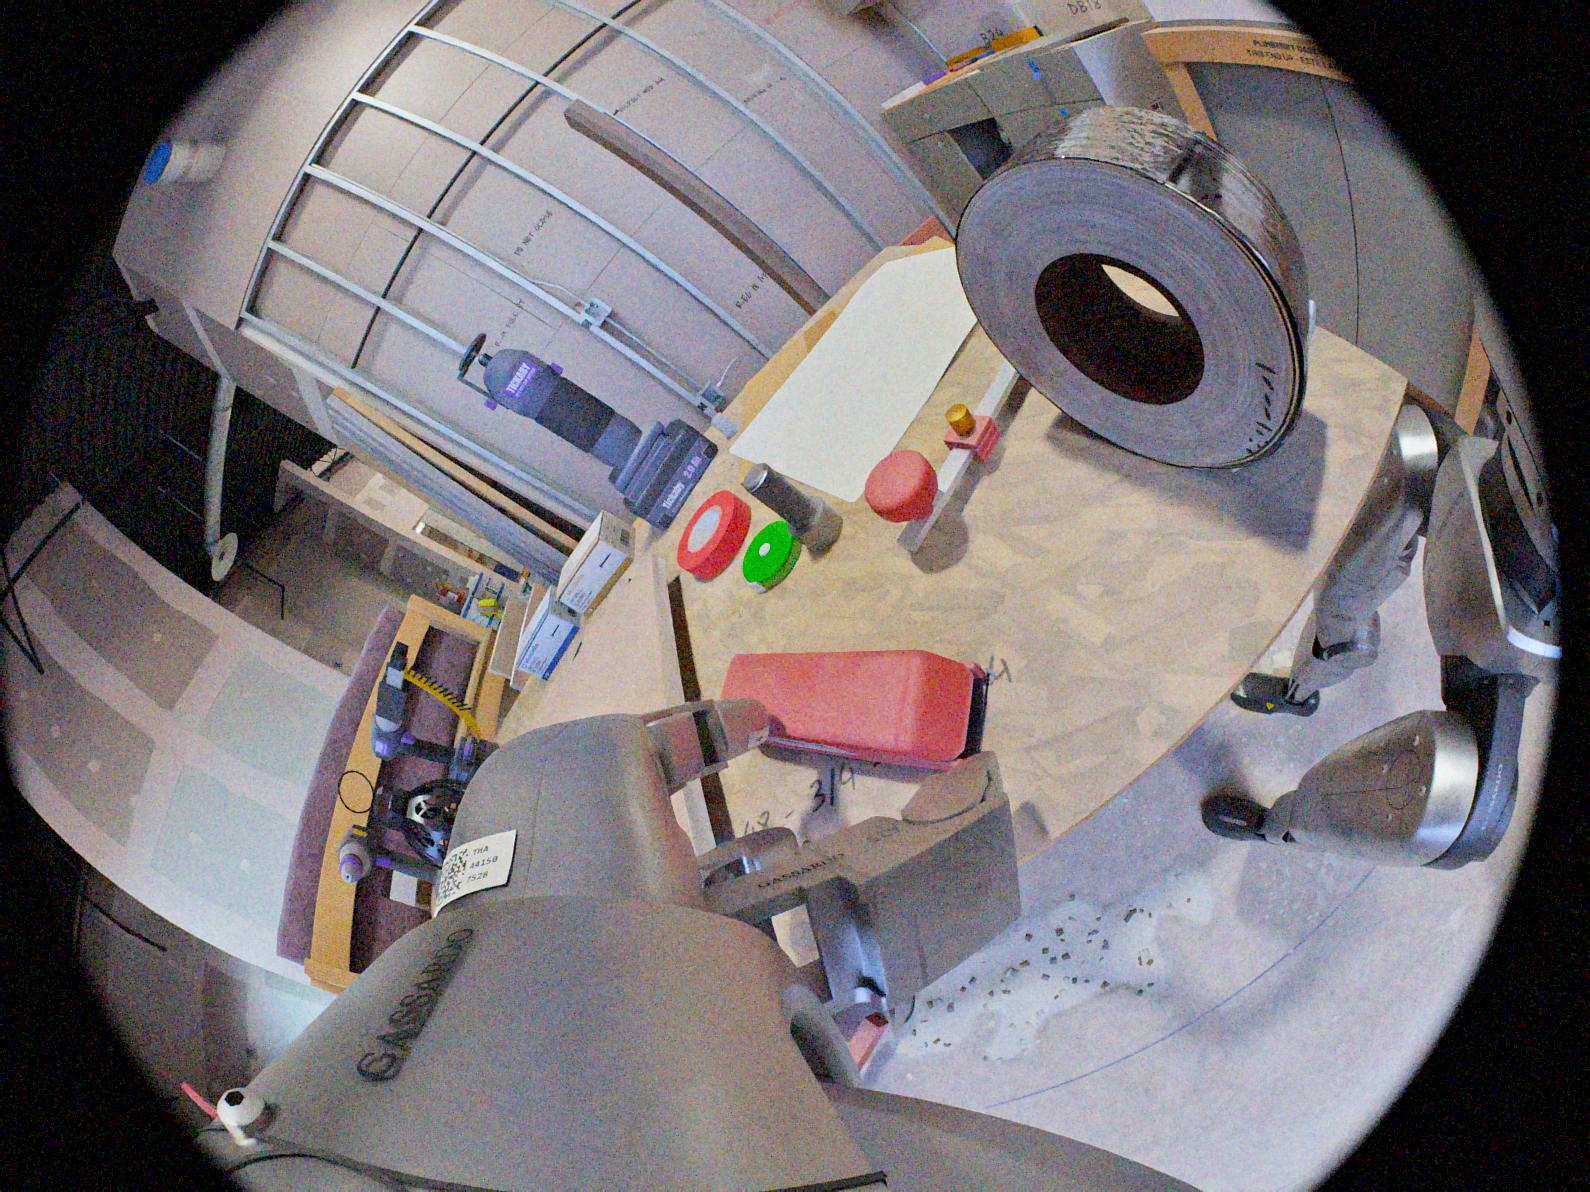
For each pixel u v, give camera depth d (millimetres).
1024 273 112
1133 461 151
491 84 690
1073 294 124
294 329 1018
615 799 56
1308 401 83
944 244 333
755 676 211
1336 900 222
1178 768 591
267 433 3002
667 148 1206
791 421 378
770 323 1904
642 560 516
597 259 1486
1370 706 292
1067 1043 473
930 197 1497
